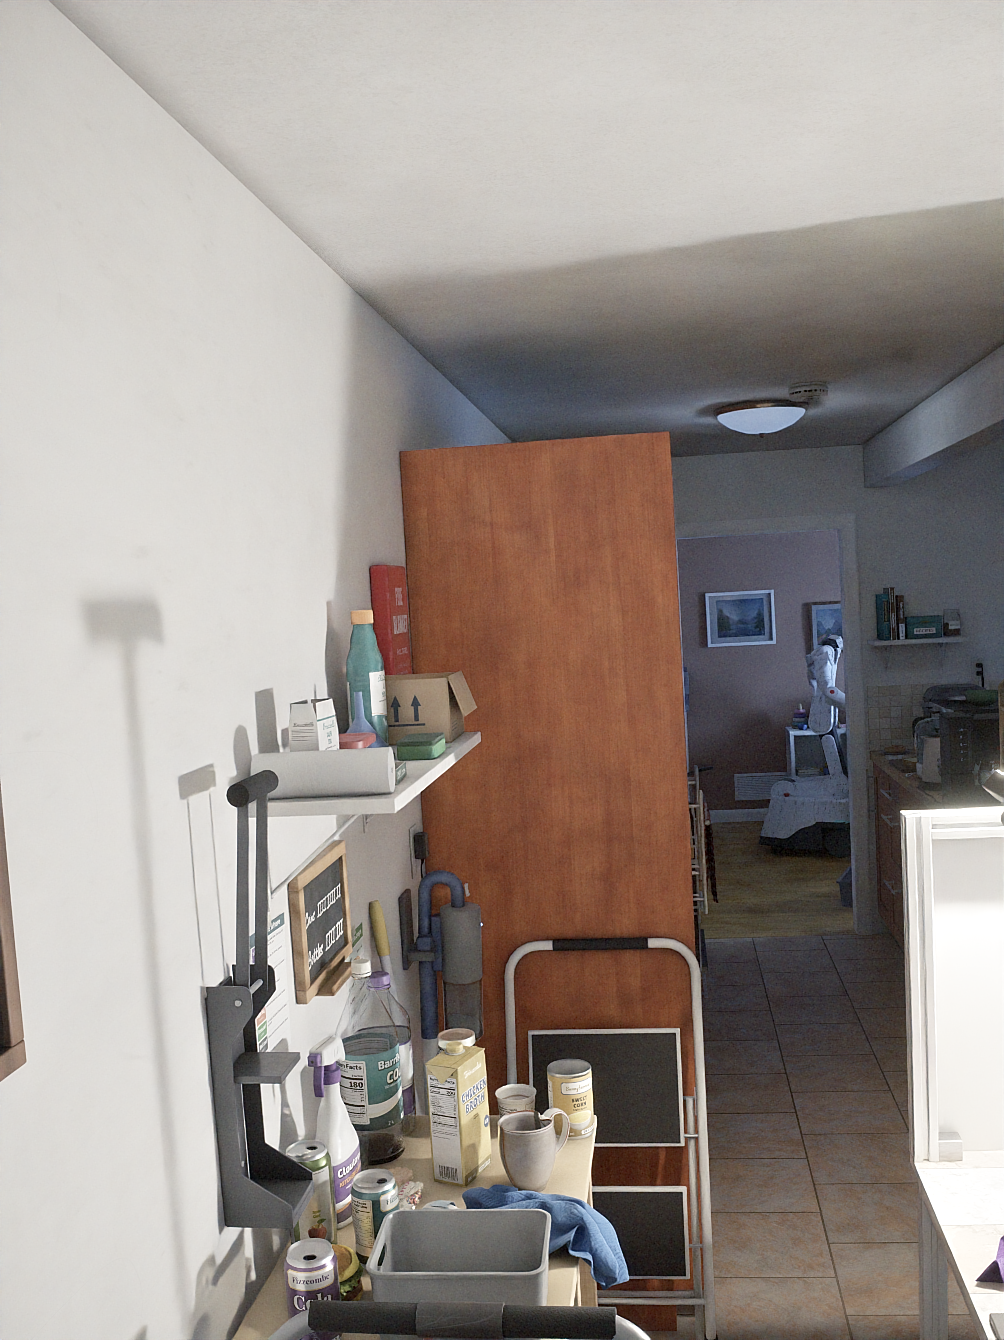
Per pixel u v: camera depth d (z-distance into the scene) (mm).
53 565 1194
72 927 1194
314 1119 1937
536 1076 2799
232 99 1505
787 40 1424
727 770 9198
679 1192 2715
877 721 6004
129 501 1376
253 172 1768
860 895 6063
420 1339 1460
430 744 2023
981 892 1995
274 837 1821
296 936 1870
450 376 3516
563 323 2906
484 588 2831
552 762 2836
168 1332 1349
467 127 1648
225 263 1726
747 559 9079
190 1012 1472
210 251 1668
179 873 1463
